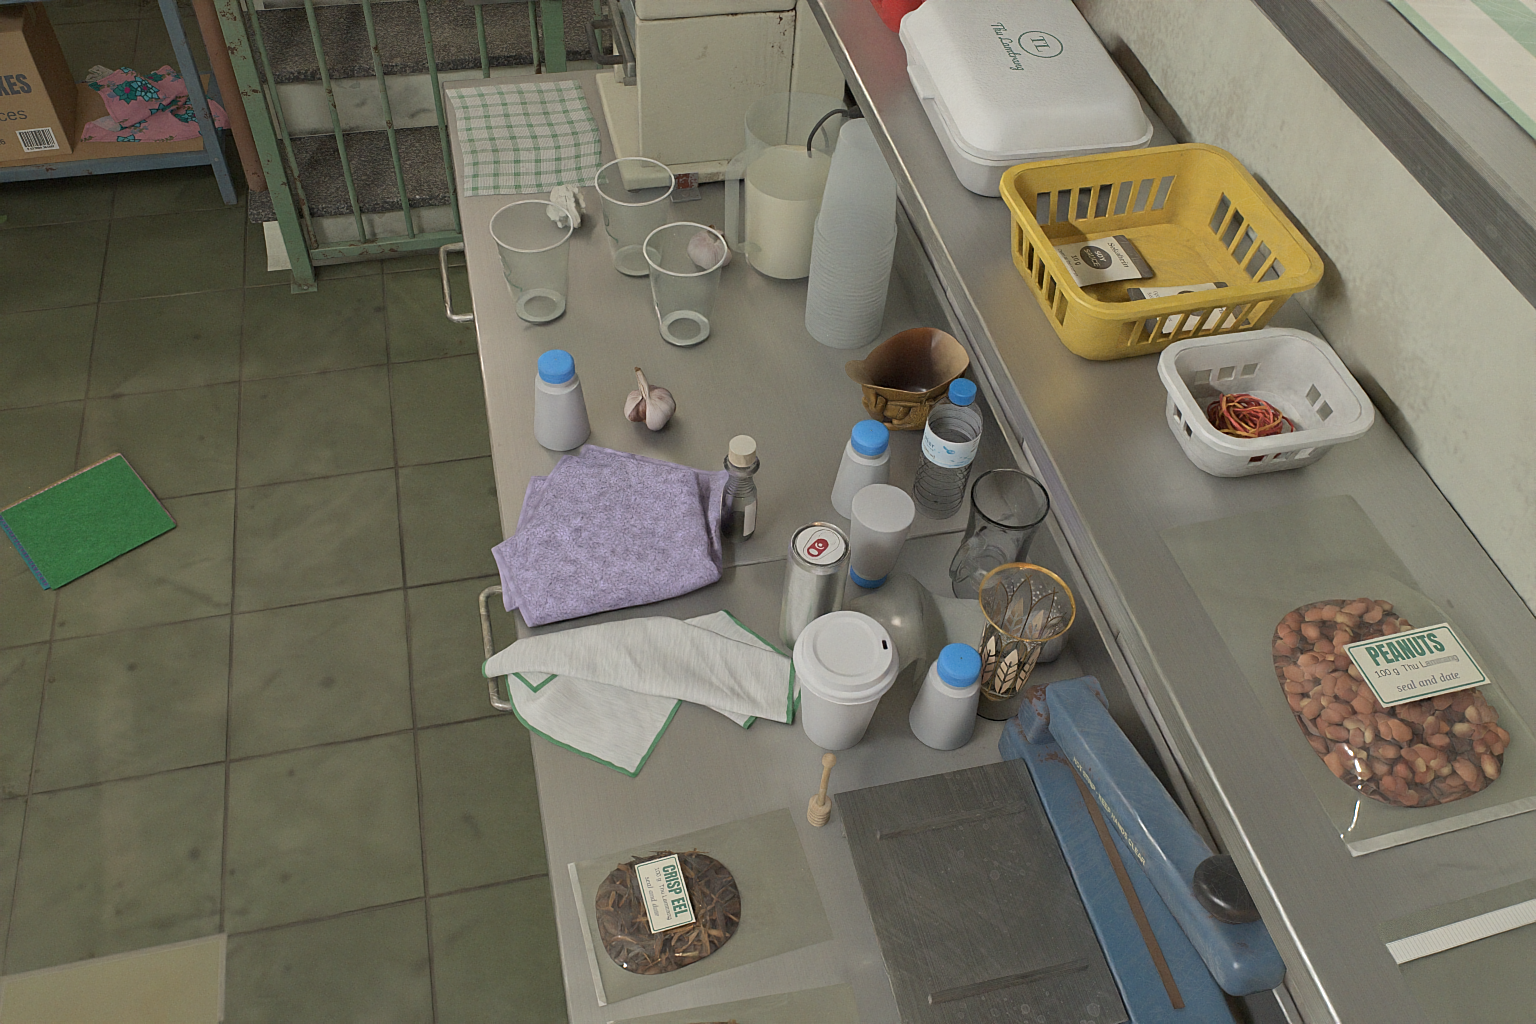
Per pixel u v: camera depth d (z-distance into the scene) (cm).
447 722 214.5
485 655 133.6
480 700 217.5
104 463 245.6
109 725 210.7
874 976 104.3
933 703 114.3
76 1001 182.1
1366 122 40.0
